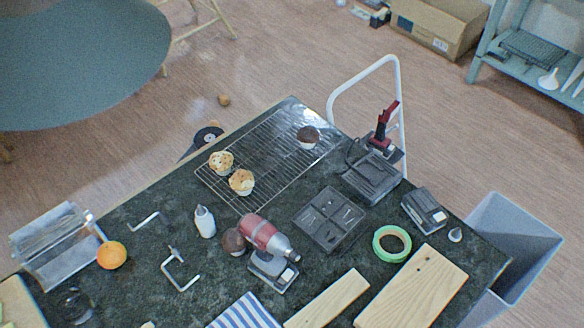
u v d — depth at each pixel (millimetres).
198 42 3286
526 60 2738
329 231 1222
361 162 1314
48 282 1120
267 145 1409
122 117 2803
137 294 1124
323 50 3206
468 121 2743
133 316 1089
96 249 1193
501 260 1171
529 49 2806
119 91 431
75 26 413
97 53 423
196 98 2904
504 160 2545
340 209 1274
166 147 2639
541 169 2501
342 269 1161
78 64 414
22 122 407
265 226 994
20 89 403
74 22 413
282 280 1095
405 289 1085
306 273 1155
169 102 2883
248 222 1001
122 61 436
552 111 2790
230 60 3148
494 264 1164
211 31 3371
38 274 1082
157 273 1160
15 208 2378
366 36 3307
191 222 1256
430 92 2913
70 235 1088
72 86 412
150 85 2991
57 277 1143
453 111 2799
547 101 2847
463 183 2446
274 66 3099
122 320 1083
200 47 3247
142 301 1113
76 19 415
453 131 2692
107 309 1101
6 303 1090
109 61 428
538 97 2872
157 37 476
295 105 1550
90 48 419
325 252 1187
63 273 1150
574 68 2685
